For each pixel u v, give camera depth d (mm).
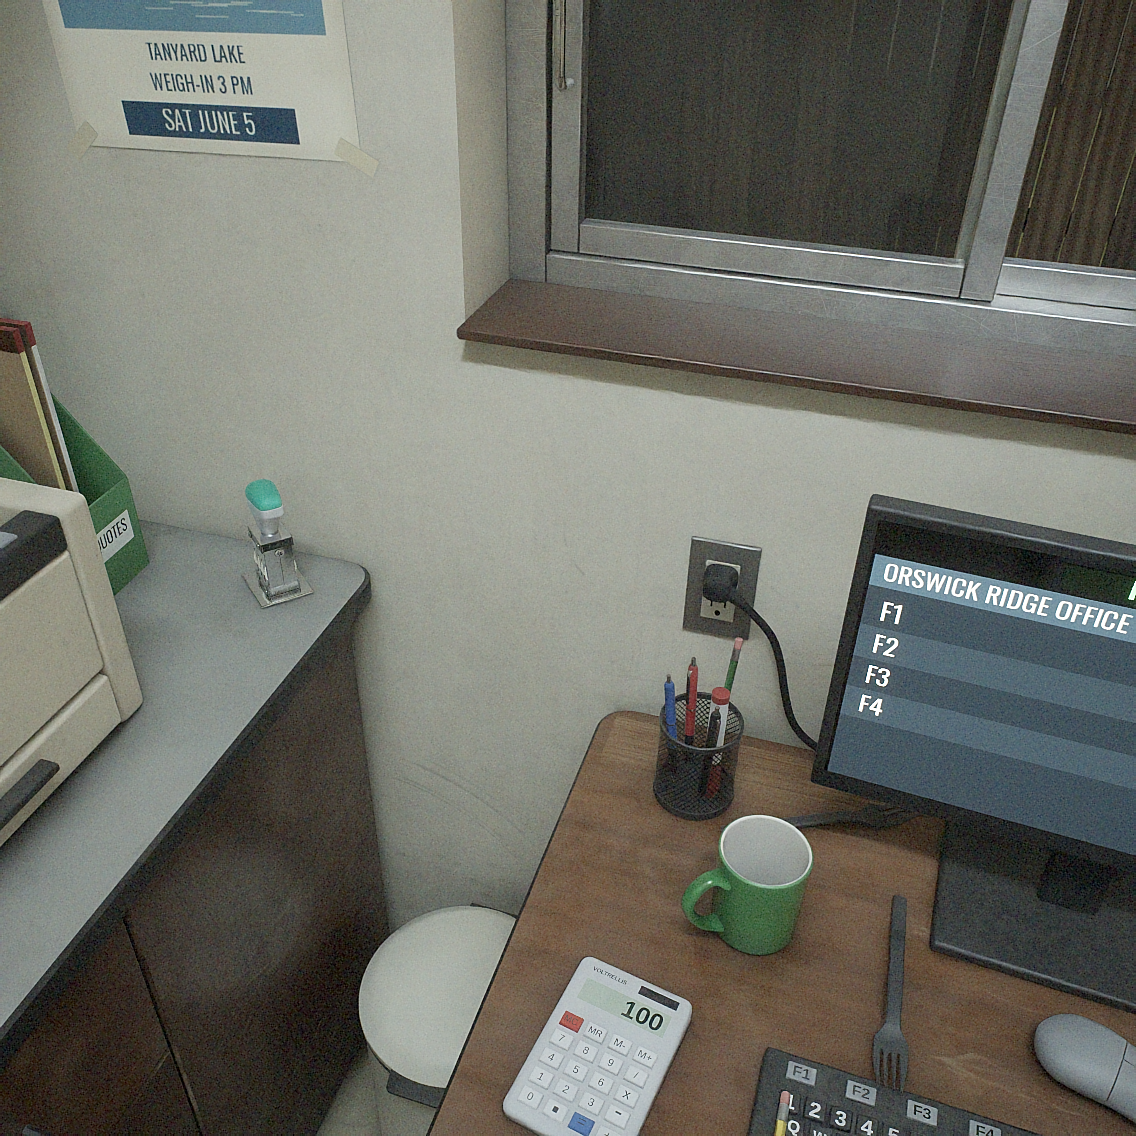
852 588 811
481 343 1002
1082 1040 814
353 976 1436
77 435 1100
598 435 1019
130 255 1068
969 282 962
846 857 1006
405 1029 1242
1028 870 982
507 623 1188
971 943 916
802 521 1003
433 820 1424
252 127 950
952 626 795
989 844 1007
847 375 901
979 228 935
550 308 1017
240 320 1071
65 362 1173
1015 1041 855
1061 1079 808
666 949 920
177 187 1009
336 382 1078
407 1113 1275
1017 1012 876
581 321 991
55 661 855
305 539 1211
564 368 990
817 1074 813
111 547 1109
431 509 1131
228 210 1006
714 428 978
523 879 1436
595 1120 783
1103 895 924
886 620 813
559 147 1007
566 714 1239
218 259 1039
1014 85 867
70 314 1134
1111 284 953
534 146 1005
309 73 907
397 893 1544
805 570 1032
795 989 890
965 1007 879
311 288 1026
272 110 935
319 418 1109
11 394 995
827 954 918
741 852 943
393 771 1393
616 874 986
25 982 751
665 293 1046
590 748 1121
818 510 992
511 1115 790
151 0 914
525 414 1031
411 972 1296
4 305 1155
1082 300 968
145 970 942
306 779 1181
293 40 895
